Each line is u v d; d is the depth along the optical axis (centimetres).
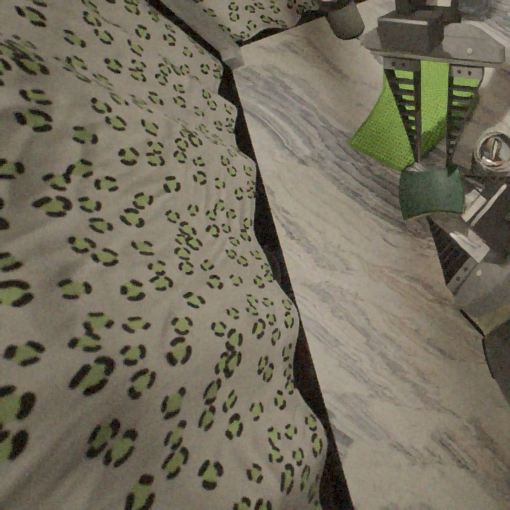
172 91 41.0
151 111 33.9
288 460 28.4
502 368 14.7
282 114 53.0
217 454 24.3
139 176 29.6
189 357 24.0
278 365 34.7
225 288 32.6
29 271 19.1
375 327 39.1
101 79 31.5
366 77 56.4
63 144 24.2
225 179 41.2
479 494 32.4
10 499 14.2
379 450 34.0
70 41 30.2
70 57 29.6
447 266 27.8
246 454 26.1
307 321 39.4
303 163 49.0
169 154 33.6
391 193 46.8
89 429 17.3
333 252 43.1
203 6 52.4
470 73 27.2
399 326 39.1
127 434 19.2
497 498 32.2
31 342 16.8
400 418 35.1
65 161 24.1
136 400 19.9
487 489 32.5
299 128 51.8
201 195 36.6
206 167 38.5
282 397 33.6
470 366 37.2
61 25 29.8
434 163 48.8
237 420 27.4
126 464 18.9
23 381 15.5
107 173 26.9
